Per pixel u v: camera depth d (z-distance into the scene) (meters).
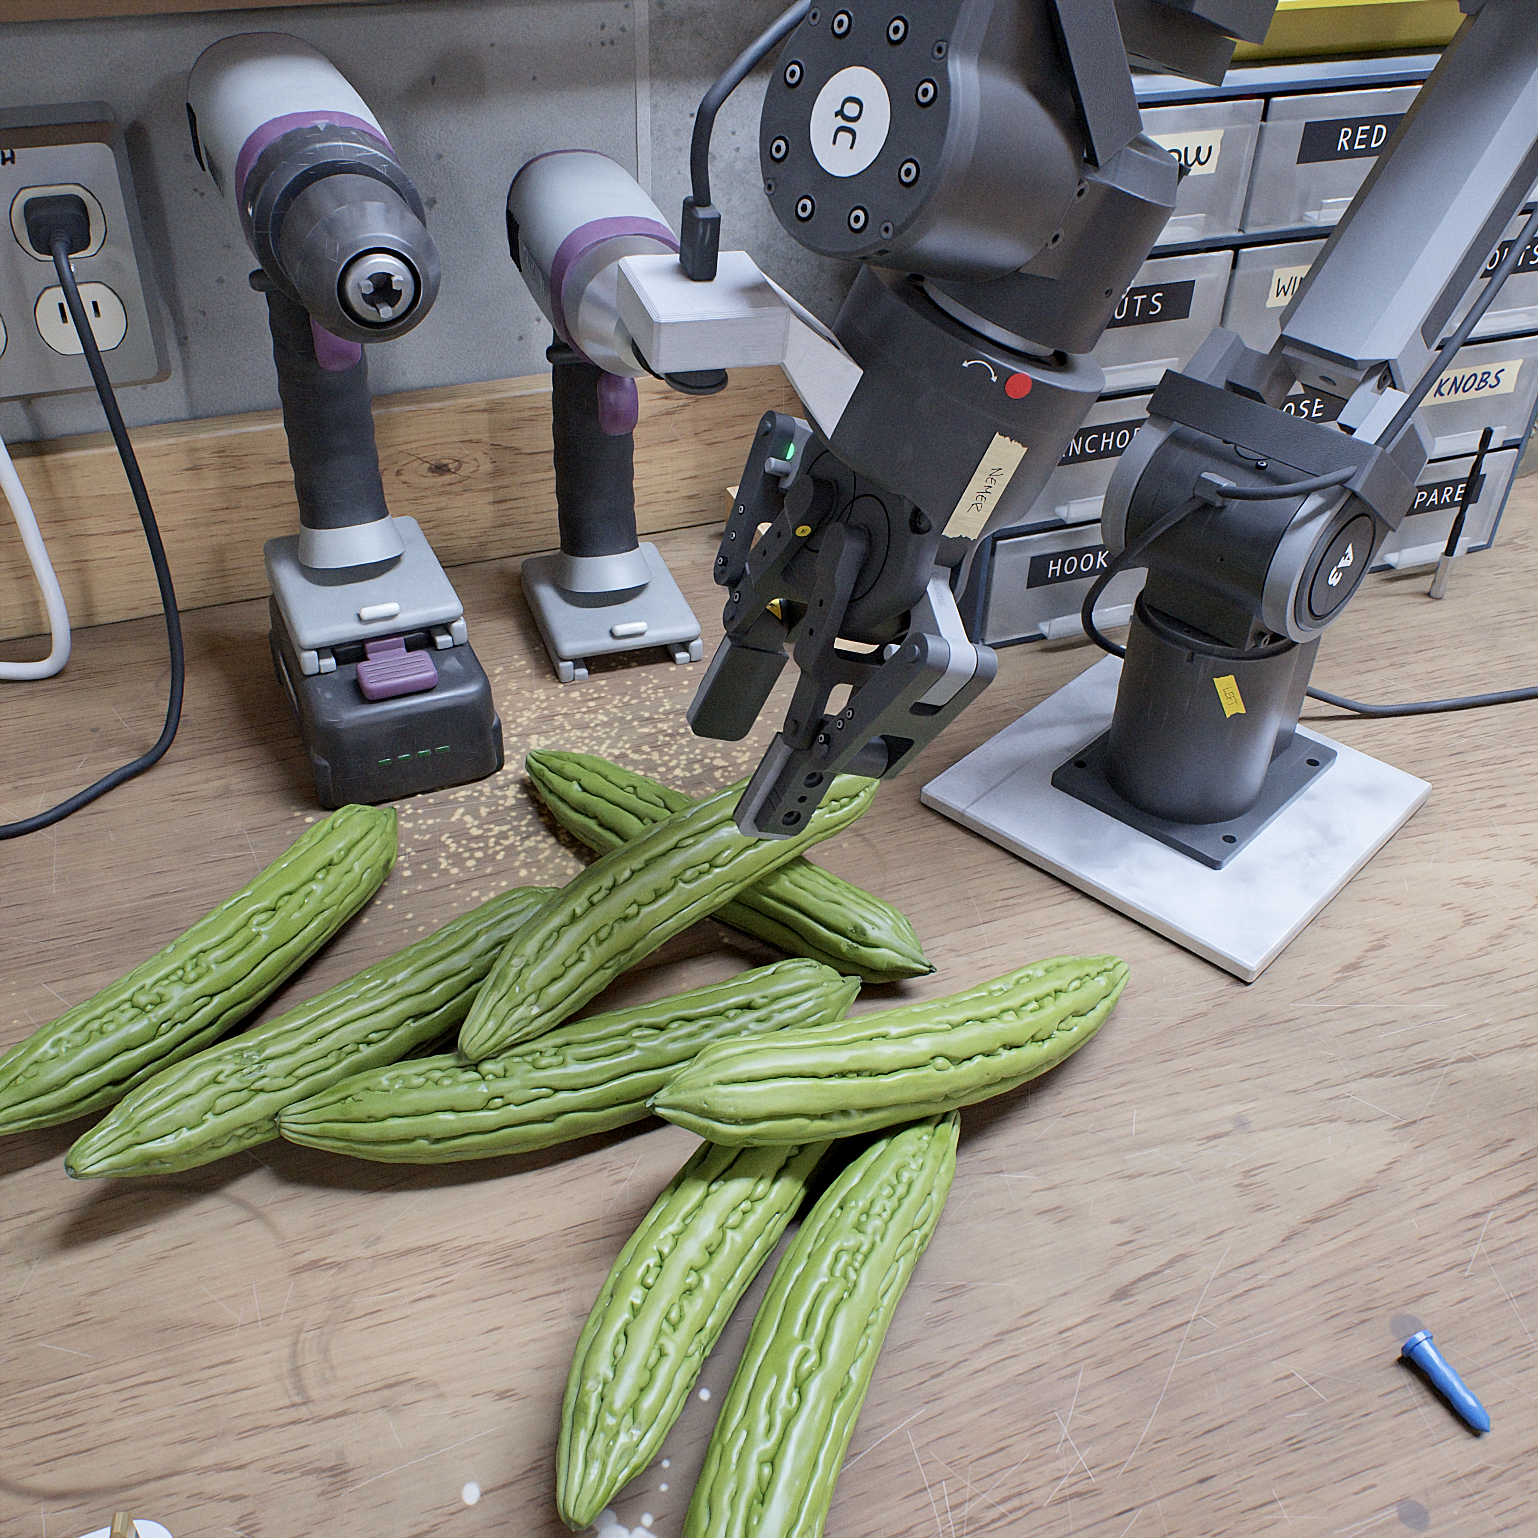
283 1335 0.462
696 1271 0.446
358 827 0.595
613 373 0.620
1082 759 0.671
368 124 0.540
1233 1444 0.443
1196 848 0.627
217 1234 0.489
